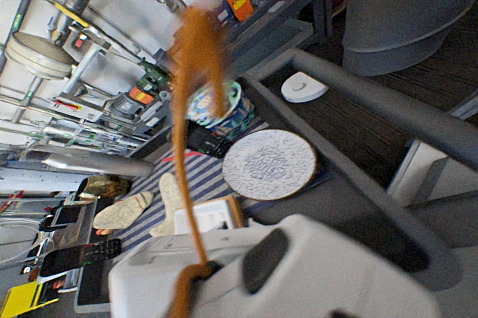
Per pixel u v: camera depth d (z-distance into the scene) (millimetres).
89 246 337
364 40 776
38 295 1934
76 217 2682
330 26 1174
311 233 57
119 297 97
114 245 369
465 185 457
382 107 174
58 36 974
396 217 124
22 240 2912
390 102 168
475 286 389
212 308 53
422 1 571
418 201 530
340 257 54
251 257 67
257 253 67
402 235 143
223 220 227
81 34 996
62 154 292
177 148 85
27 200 2330
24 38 917
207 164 326
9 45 930
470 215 112
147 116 1521
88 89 1642
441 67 784
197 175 329
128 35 1327
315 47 1283
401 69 873
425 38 706
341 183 188
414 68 845
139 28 1306
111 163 352
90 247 337
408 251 137
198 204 247
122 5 1161
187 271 59
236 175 258
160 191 380
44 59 984
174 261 106
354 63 937
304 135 198
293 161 218
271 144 248
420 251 121
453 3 584
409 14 616
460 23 811
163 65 1289
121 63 1505
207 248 133
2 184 1869
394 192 602
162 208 351
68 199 2494
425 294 57
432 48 781
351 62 949
